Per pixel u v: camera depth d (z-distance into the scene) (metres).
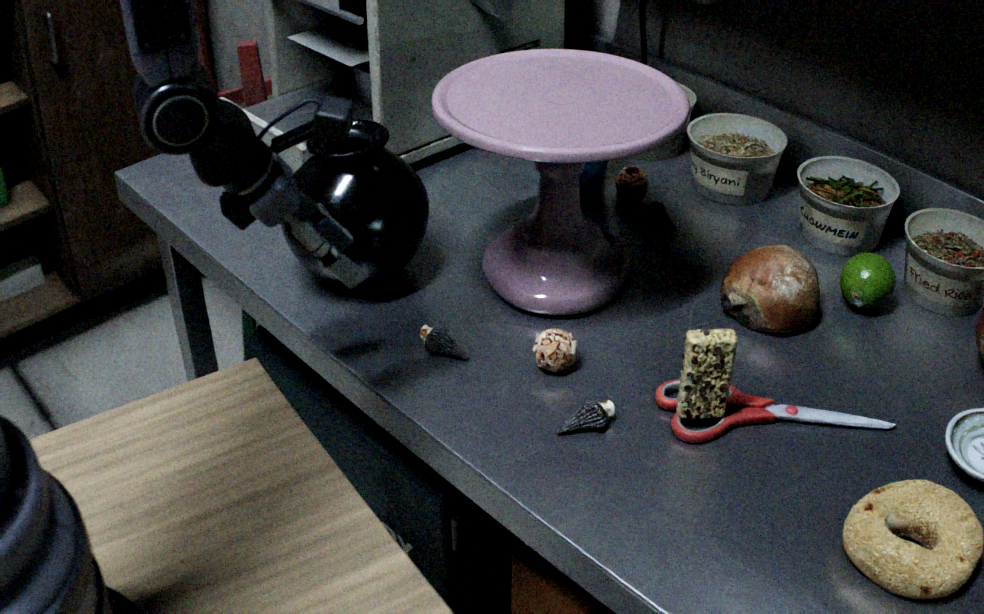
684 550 0.761
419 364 0.951
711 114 1.226
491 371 0.942
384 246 0.984
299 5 1.307
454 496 1.101
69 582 0.495
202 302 1.379
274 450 0.831
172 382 2.290
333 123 0.736
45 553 0.488
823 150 1.183
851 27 1.098
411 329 0.995
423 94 1.206
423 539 1.166
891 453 0.837
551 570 1.008
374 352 0.967
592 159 0.860
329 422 1.224
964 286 0.967
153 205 1.203
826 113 1.175
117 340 2.420
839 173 1.145
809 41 1.152
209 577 0.718
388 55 1.147
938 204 1.083
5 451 0.482
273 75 1.340
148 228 2.438
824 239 1.090
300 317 1.013
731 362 0.830
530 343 0.975
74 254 2.324
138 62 0.669
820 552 0.751
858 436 0.857
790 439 0.858
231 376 0.909
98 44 2.138
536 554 1.027
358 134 1.013
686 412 0.860
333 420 1.214
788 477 0.820
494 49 1.249
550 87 0.974
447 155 1.288
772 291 0.961
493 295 1.039
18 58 2.086
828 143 1.174
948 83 1.027
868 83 1.111
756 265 0.977
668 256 1.094
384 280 1.034
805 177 1.130
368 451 1.177
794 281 0.958
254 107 1.321
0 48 2.194
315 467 0.815
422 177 1.242
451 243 1.120
